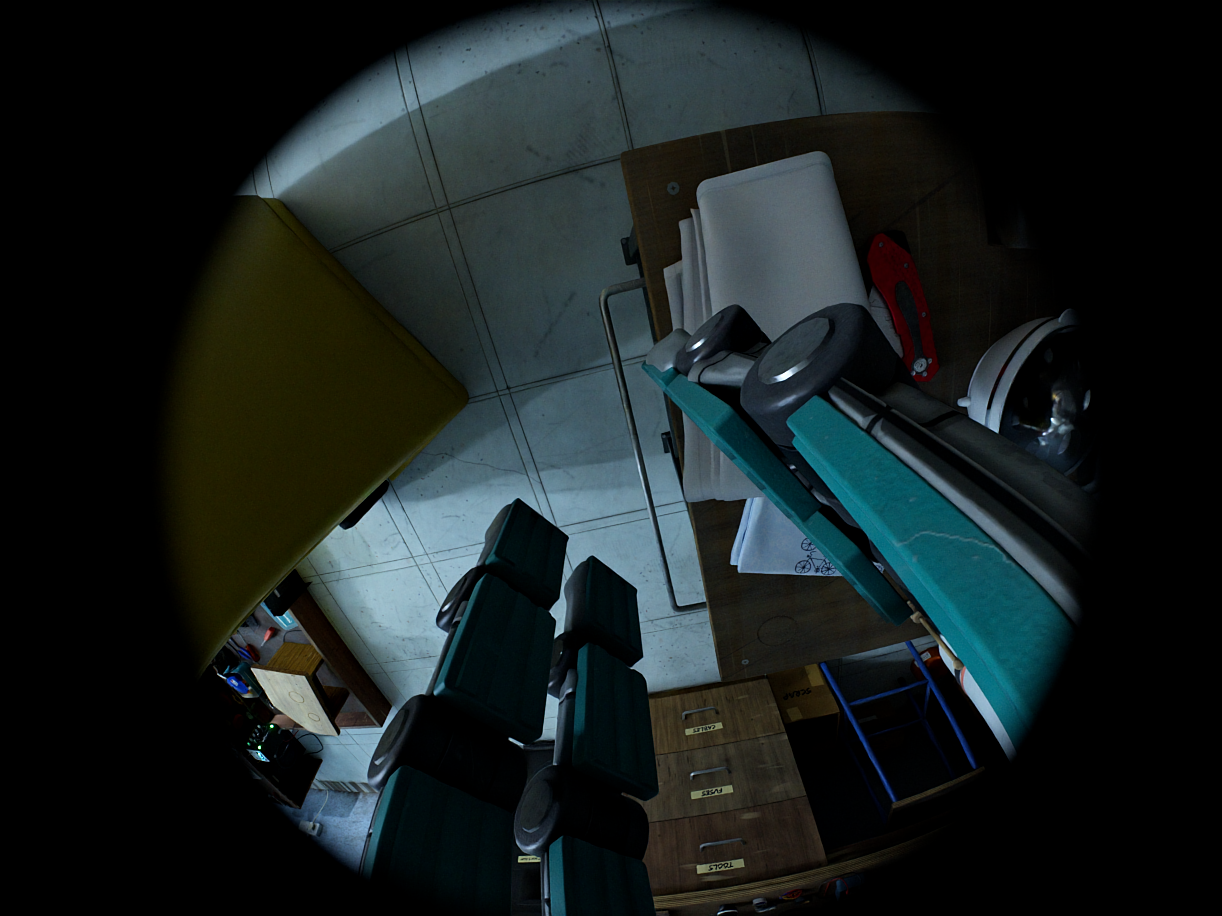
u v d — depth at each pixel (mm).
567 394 1249
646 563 1520
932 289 359
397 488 1375
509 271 1102
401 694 1832
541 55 879
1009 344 333
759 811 1253
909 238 341
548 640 83
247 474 534
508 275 1106
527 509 113
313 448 659
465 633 69
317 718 1567
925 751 1832
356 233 1042
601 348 1194
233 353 617
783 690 1689
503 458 1335
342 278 1028
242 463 536
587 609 103
